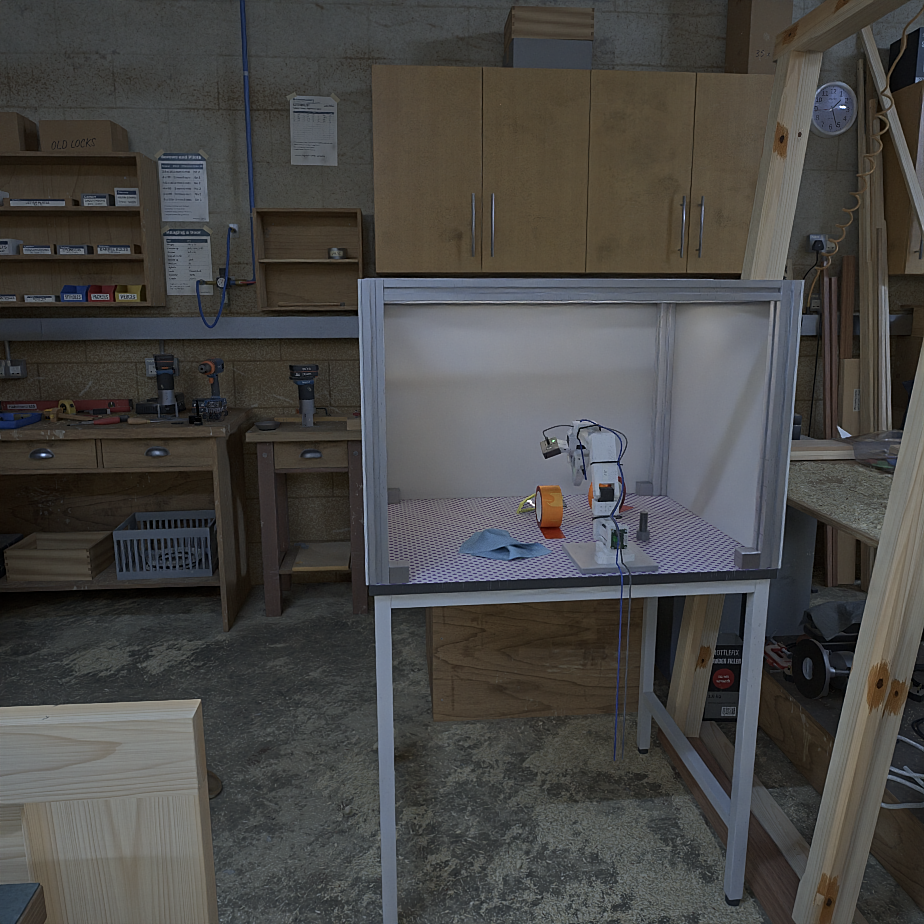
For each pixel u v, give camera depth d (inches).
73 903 36.46
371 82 131.46
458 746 92.42
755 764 88.39
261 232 132.14
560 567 61.31
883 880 70.14
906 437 53.98
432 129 121.93
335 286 137.26
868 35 131.10
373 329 54.26
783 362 57.90
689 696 88.42
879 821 70.79
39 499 138.03
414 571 60.50
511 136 123.16
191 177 131.83
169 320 132.41
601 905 67.54
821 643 93.55
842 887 59.33
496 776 86.34
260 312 137.27
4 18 124.69
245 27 126.32
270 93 130.42
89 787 35.37
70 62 126.82
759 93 125.16
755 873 68.25
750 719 63.65
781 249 79.77
